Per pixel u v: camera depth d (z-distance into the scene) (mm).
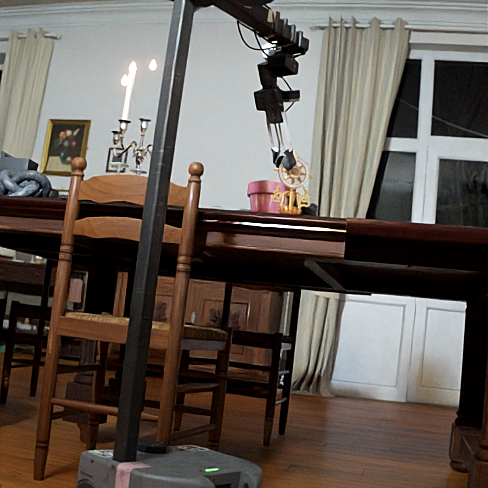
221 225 1735
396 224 1608
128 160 6106
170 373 1642
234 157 5863
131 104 6182
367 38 5589
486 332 2516
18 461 1870
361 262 1758
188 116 6025
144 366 1384
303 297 5397
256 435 2925
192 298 5244
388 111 5403
